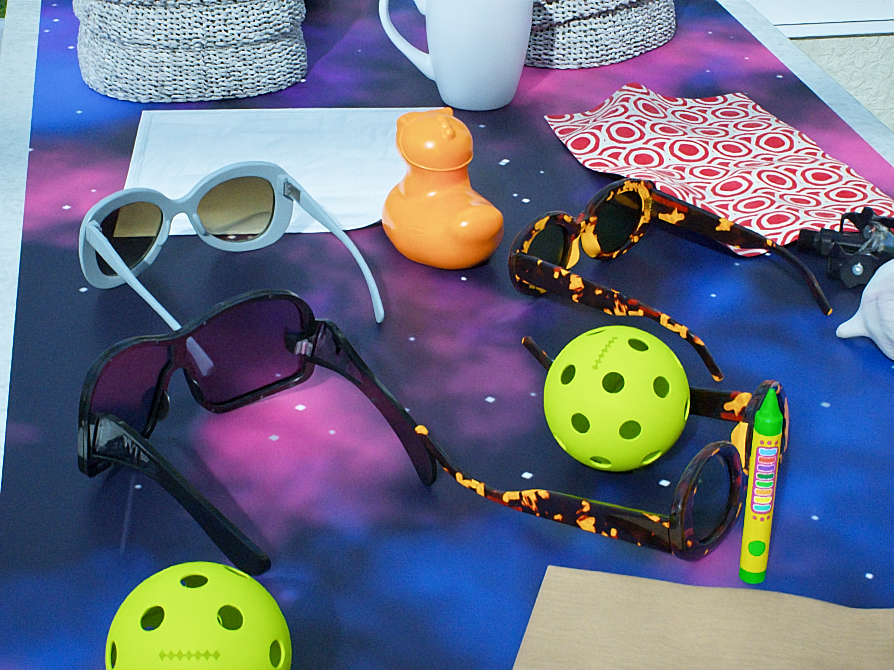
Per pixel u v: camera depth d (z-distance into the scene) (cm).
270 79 141.5
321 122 135.8
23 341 103.7
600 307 103.2
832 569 83.9
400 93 142.2
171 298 108.9
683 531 82.2
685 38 155.5
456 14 134.0
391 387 99.2
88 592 81.7
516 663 76.4
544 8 146.4
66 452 92.7
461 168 112.4
